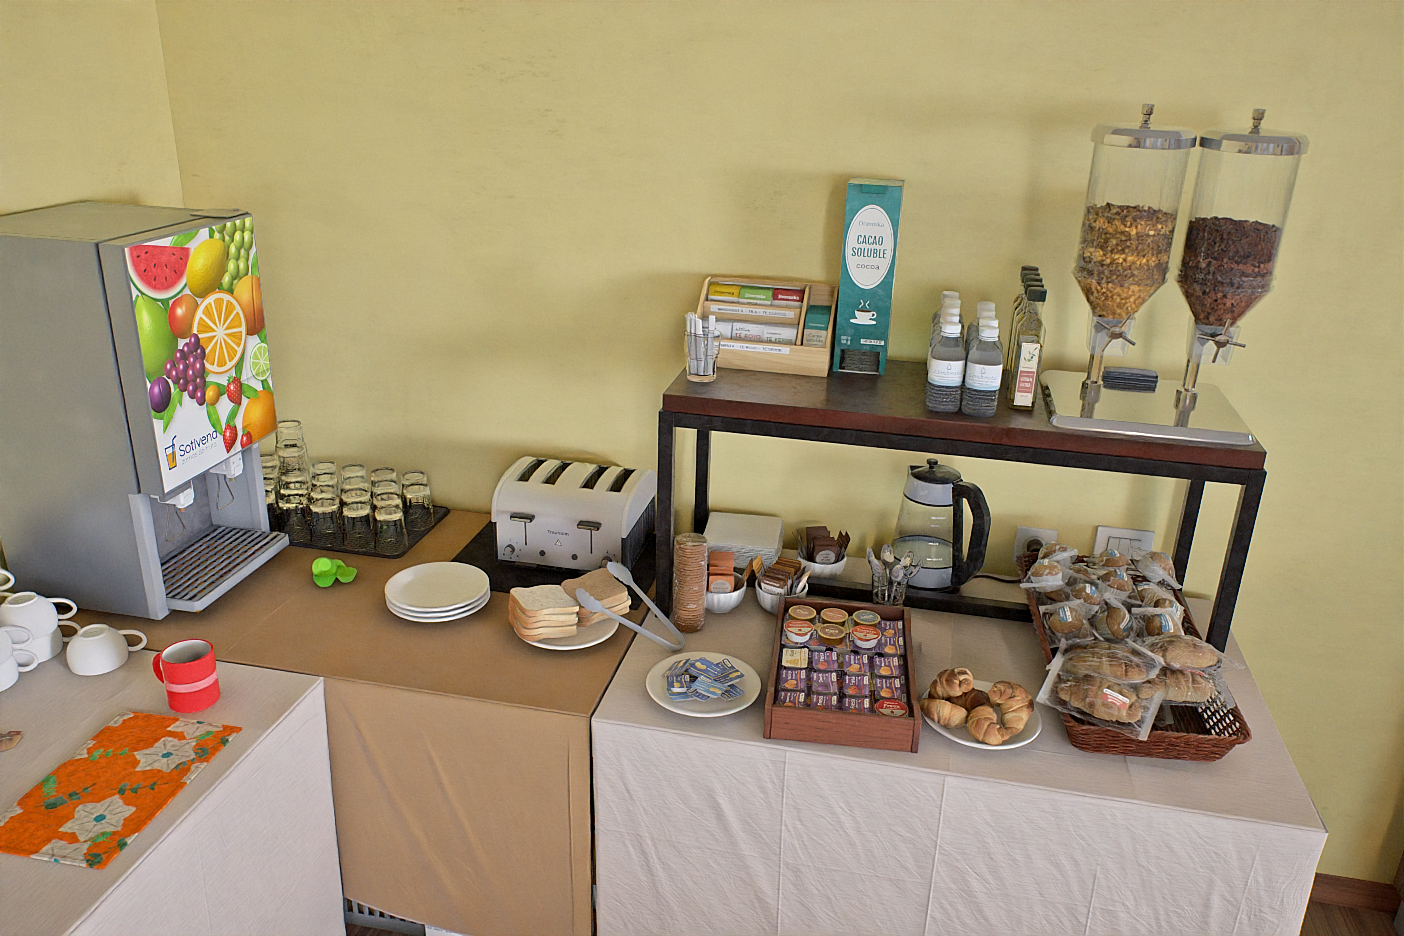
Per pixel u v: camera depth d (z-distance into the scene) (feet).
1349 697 7.685
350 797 6.570
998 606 7.118
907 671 6.308
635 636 6.884
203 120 7.907
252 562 7.240
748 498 8.089
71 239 5.913
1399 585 7.334
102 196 7.373
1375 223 6.589
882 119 6.954
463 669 6.388
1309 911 8.192
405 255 7.959
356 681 6.251
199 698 5.890
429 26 7.332
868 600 7.291
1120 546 7.586
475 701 6.115
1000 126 6.826
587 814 6.241
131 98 7.539
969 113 6.836
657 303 7.696
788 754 5.789
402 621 6.876
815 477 7.920
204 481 7.625
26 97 6.681
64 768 5.415
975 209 7.033
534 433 8.261
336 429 8.607
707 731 5.901
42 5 6.725
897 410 6.330
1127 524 7.569
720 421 6.451
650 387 7.934
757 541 7.550
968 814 5.693
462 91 7.443
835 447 7.807
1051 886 5.746
